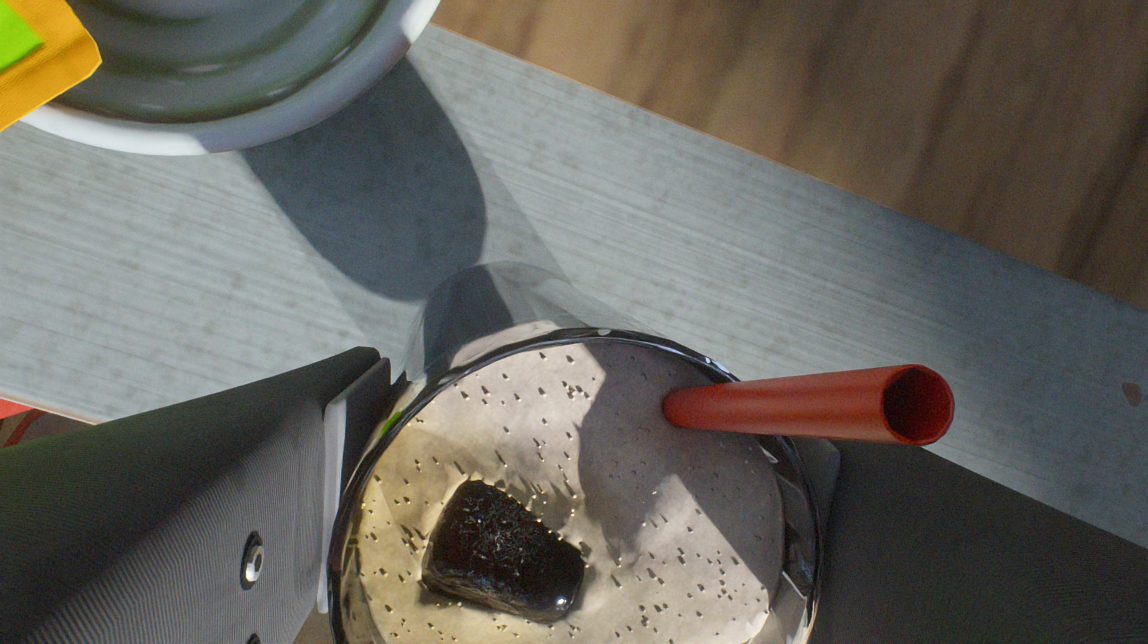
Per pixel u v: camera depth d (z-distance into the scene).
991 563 0.053
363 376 0.086
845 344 0.182
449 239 0.166
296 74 0.144
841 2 0.169
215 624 0.054
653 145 0.170
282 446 0.066
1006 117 0.178
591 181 0.169
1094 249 0.185
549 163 0.167
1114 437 0.195
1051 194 0.182
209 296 0.160
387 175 0.163
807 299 0.179
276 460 0.064
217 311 0.161
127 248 0.157
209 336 0.161
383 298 0.165
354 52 0.140
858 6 0.170
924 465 0.070
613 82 0.164
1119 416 0.194
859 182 0.175
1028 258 0.183
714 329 0.177
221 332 0.162
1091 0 0.178
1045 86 0.178
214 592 0.053
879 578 0.064
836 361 0.182
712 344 0.177
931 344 0.185
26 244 0.154
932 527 0.059
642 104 0.166
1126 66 0.181
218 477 0.056
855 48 0.171
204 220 0.159
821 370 0.182
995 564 0.052
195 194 0.158
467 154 0.164
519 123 0.165
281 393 0.072
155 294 0.159
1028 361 0.189
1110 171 0.183
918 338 0.184
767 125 0.170
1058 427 0.192
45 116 0.131
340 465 0.077
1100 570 0.051
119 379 0.160
